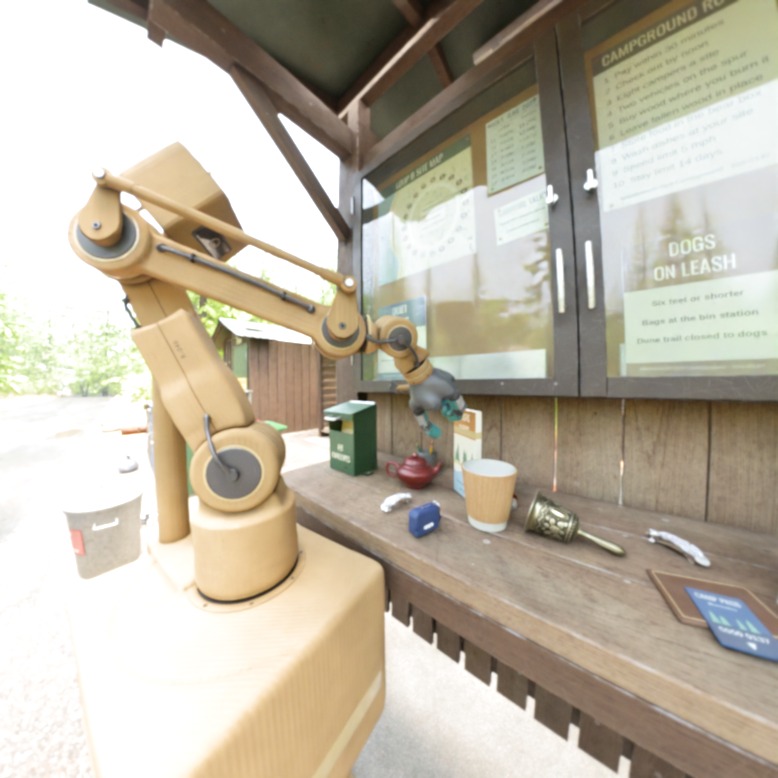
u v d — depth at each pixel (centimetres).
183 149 37.2
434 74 102.2
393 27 88.6
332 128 94.7
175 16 56.0
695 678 19.2
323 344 38.7
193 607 30.4
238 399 36.0
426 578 37.1
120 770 15.4
